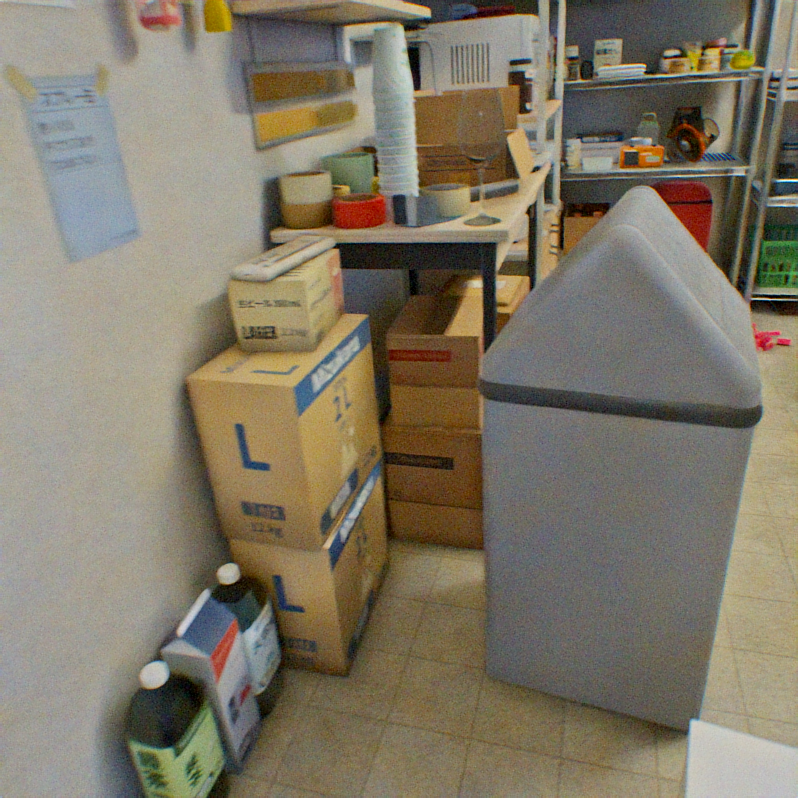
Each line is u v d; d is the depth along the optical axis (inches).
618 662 43.41
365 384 50.40
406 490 61.87
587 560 40.85
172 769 37.15
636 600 40.74
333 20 56.35
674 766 42.31
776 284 108.90
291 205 50.18
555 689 46.67
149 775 37.99
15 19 28.82
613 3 110.42
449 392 56.78
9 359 29.59
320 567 45.86
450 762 43.62
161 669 36.86
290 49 53.65
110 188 34.91
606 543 39.78
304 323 43.05
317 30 58.33
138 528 38.93
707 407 33.76
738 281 113.95
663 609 40.26
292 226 50.97
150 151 37.90
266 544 46.15
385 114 48.58
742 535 61.80
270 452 41.92
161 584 41.41
